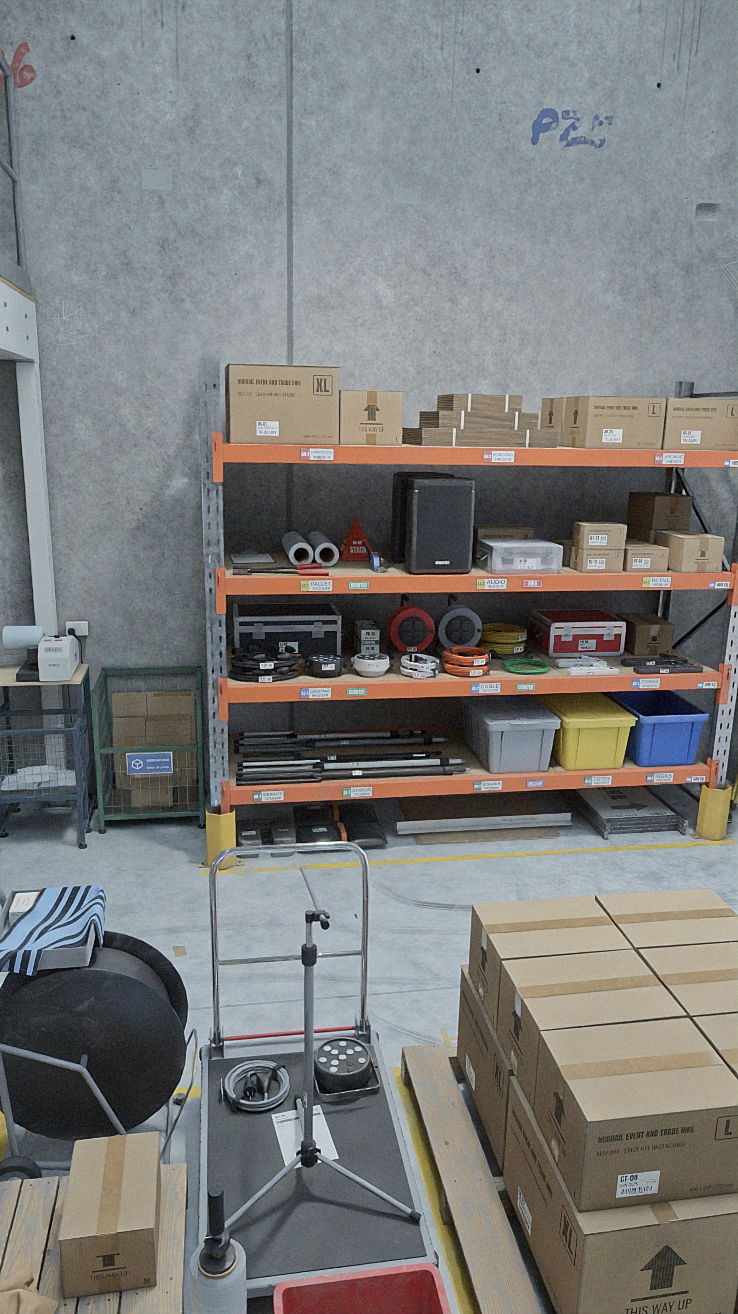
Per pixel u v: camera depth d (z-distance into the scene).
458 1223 2.400
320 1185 2.424
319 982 3.619
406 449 4.175
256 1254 2.221
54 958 2.424
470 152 4.740
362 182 4.696
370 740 5.093
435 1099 2.838
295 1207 2.355
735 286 5.141
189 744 4.851
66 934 2.556
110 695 5.186
